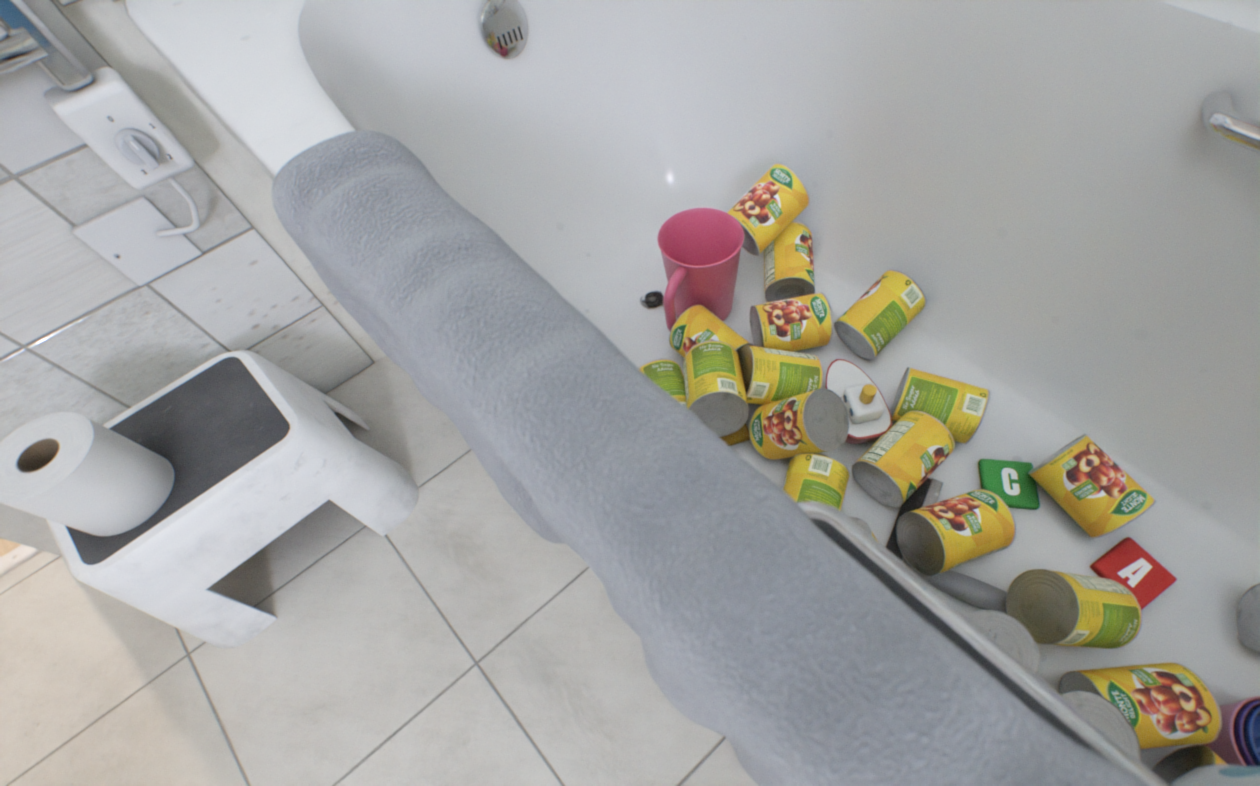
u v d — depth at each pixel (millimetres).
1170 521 664
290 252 809
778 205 759
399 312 318
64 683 780
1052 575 549
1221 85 456
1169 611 621
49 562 868
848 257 836
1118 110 514
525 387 268
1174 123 491
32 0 517
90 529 617
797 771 207
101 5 549
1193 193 510
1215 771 269
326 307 897
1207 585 630
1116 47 489
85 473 573
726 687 221
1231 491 630
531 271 334
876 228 779
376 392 992
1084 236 598
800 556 231
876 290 748
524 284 311
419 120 673
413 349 318
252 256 775
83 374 729
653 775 690
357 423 929
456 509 875
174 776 717
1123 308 611
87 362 724
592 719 723
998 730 199
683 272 731
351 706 746
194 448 688
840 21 646
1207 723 507
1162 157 511
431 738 722
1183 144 495
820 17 659
